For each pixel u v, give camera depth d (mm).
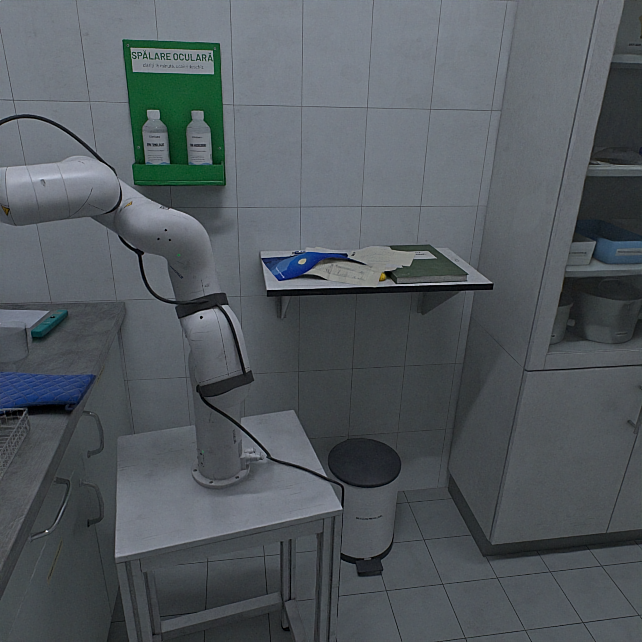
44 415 1174
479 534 2014
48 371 1346
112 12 1459
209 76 1542
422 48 1612
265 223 1752
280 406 2041
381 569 1885
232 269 1798
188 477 1173
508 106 1667
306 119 1643
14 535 869
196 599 1799
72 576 1252
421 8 1569
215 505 1099
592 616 1781
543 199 1497
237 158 1659
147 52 1495
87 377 1276
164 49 1498
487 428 1893
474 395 1988
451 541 2056
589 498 1879
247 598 1808
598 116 1343
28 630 991
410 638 1694
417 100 1670
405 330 1991
